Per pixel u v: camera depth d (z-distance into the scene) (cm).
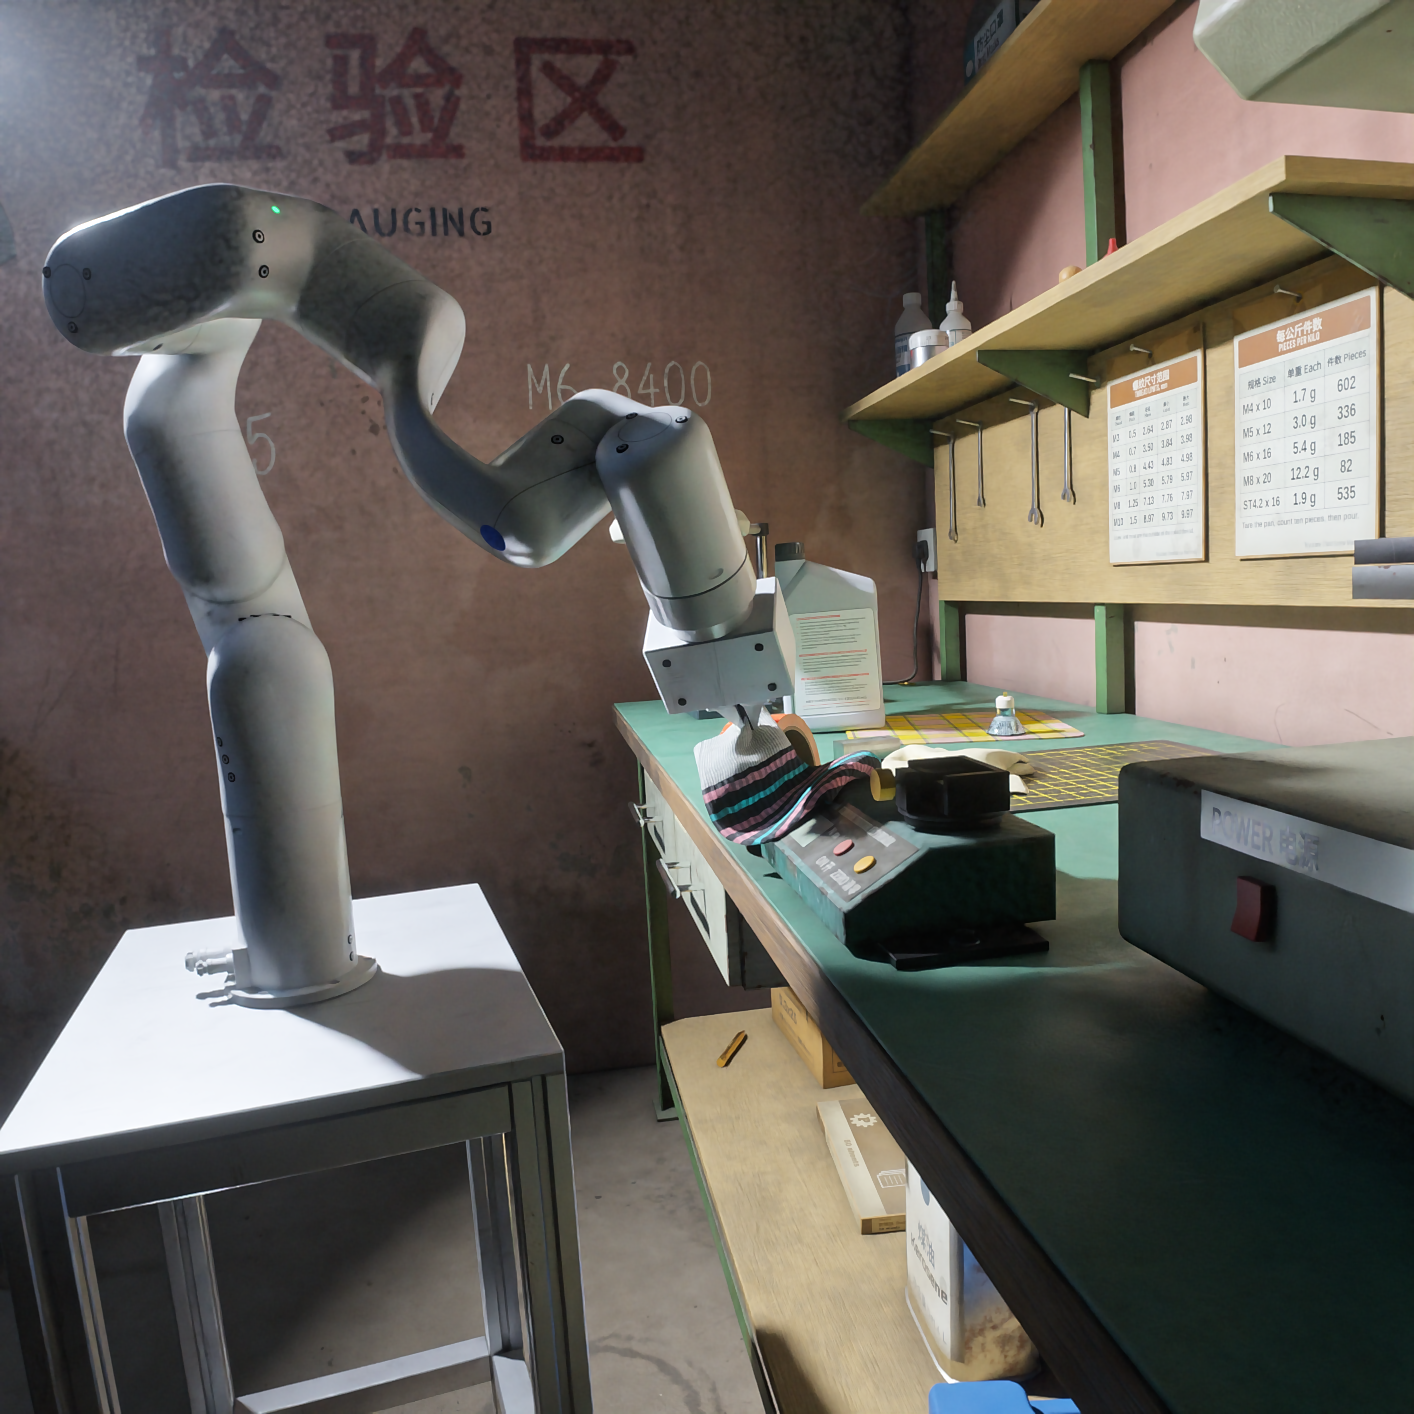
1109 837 80.2
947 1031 47.7
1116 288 110.6
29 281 185.9
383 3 191.3
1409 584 40.8
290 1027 78.4
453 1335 140.4
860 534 217.4
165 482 78.2
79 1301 63.0
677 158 203.3
